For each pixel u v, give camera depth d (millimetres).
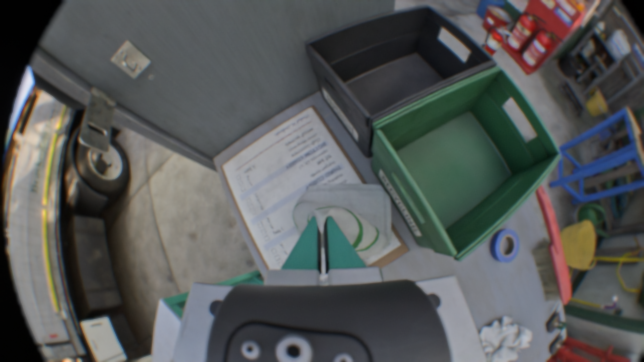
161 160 1351
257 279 1011
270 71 285
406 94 371
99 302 603
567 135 1126
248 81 278
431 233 232
